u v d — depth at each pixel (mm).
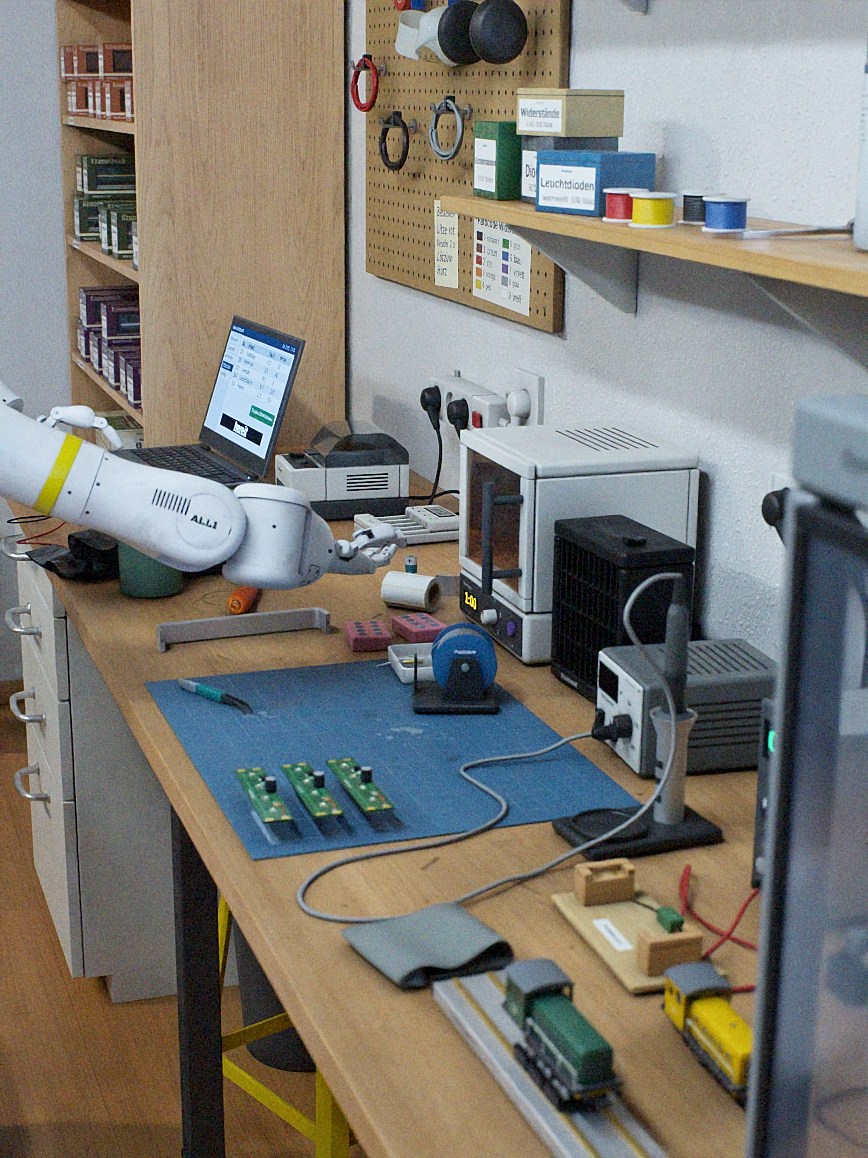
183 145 3021
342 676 1911
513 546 2122
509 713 1804
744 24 1828
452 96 2505
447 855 1476
